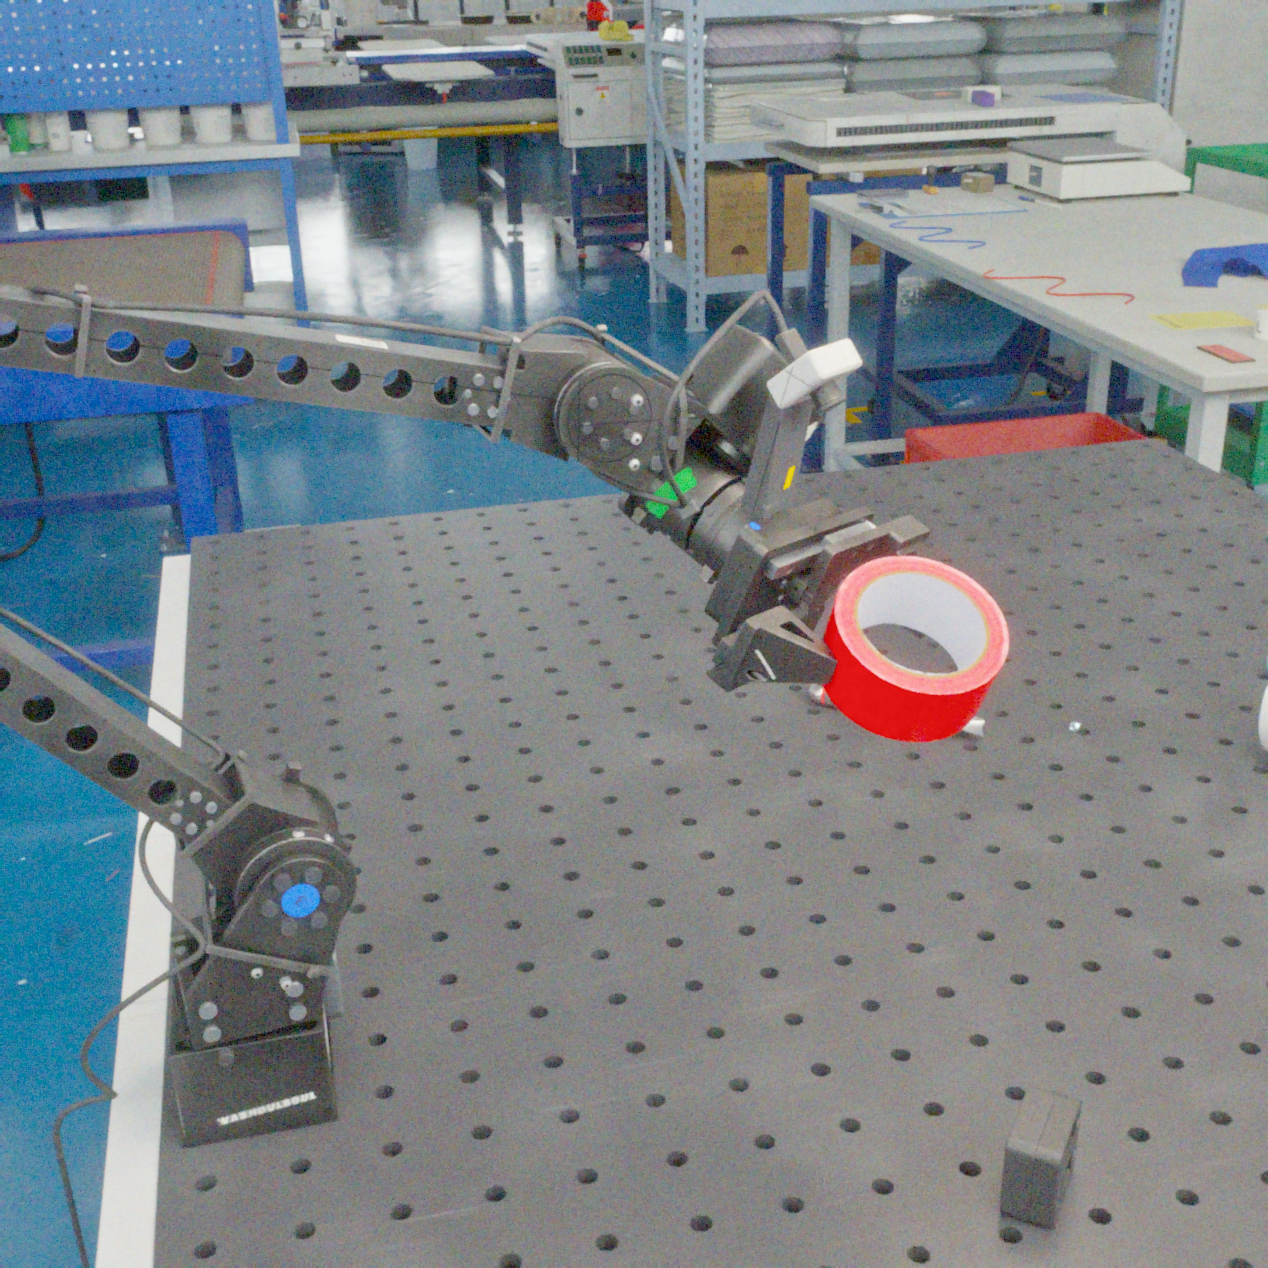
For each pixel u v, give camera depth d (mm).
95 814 2809
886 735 810
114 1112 931
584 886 1134
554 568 1708
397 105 7705
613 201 9068
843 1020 988
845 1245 819
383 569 1715
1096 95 4340
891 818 1209
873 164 4121
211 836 849
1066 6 7639
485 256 7611
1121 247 3157
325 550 1773
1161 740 1313
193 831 844
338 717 1391
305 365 804
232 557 1760
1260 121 6319
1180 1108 907
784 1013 995
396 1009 1009
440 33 11756
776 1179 864
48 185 5489
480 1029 989
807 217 6038
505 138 7937
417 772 1295
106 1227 848
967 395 5154
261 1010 877
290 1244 830
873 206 3669
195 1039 868
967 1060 950
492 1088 938
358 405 792
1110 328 2535
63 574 3890
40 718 821
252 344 760
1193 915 1082
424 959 1058
